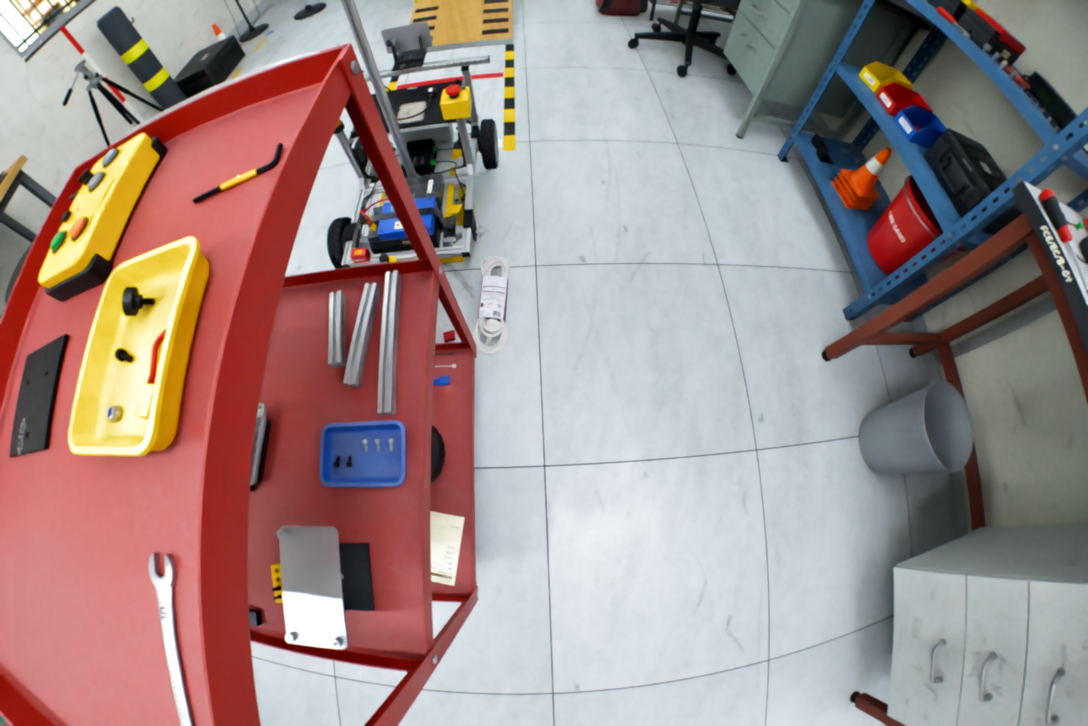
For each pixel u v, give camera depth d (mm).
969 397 799
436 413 827
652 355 1034
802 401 977
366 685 775
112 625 124
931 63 665
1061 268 255
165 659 121
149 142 224
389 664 377
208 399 167
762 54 1000
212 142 242
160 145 237
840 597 794
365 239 990
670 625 814
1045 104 295
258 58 1818
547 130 1333
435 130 1043
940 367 925
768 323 1056
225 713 99
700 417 976
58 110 855
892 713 512
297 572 361
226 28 1908
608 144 1301
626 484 930
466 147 938
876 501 870
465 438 808
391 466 471
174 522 146
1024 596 295
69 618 121
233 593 129
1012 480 609
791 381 997
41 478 151
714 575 847
